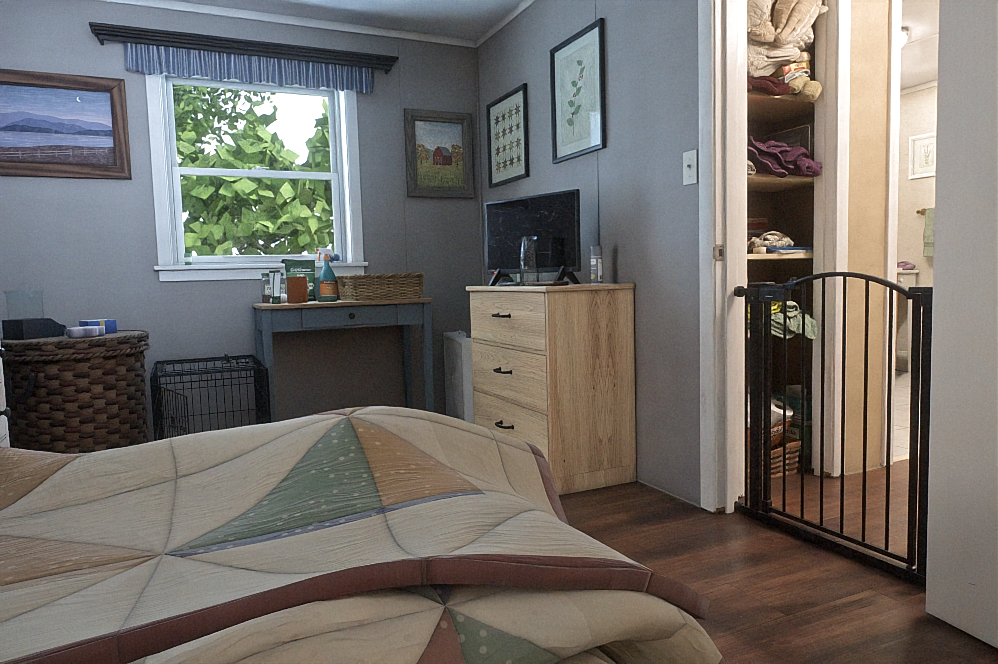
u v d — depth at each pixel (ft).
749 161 8.300
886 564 6.112
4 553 1.413
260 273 11.451
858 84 8.696
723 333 7.600
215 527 1.526
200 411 11.224
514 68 11.547
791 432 9.514
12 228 9.994
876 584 5.920
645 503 8.165
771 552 6.650
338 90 11.639
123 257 10.619
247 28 11.171
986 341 4.775
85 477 1.780
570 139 10.038
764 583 5.999
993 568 4.811
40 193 10.112
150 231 10.755
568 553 1.298
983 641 4.981
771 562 6.424
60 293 10.296
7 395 8.375
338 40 11.796
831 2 8.487
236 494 1.691
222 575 1.272
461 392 11.473
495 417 9.918
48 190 10.152
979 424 4.855
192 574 1.281
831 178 8.638
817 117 8.728
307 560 1.324
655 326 8.522
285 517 1.556
